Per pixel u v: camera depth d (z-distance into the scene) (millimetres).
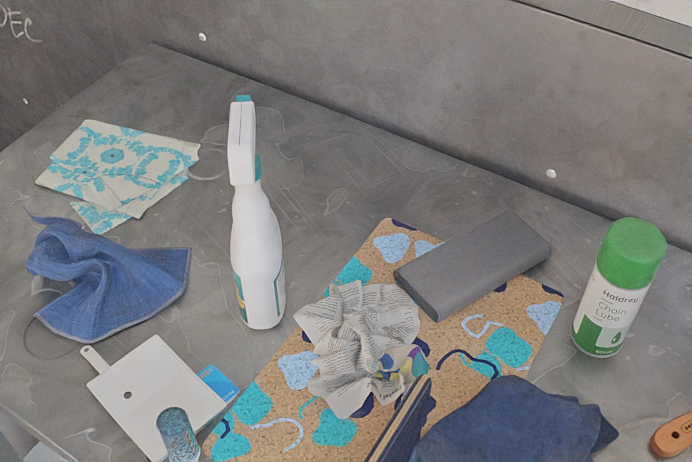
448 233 989
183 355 852
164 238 978
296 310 899
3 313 889
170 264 942
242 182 716
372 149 1105
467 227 996
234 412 799
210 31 1222
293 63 1166
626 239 746
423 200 1031
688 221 953
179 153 1083
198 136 1124
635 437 782
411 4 973
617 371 840
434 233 988
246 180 716
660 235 750
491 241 942
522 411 740
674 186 931
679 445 760
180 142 1099
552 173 1026
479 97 1013
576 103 934
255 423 790
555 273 942
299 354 852
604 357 852
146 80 1226
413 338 856
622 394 819
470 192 1043
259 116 1158
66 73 1558
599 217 1012
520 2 887
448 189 1047
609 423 789
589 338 838
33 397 809
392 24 1012
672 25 795
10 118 1853
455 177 1064
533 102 969
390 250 963
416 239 977
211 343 864
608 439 773
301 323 860
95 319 858
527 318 889
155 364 827
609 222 1005
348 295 901
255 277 803
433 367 841
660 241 744
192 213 1011
